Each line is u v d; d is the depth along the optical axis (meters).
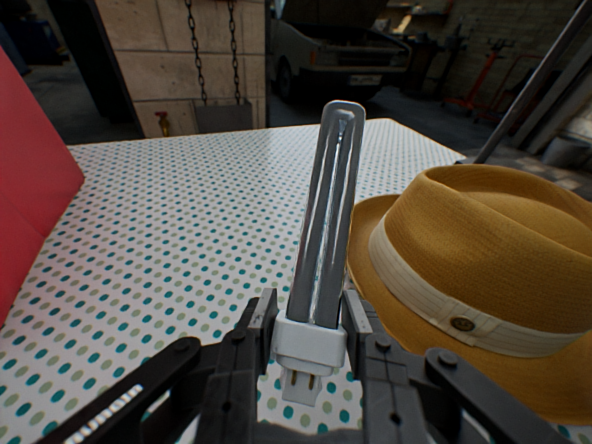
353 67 2.733
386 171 0.445
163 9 0.661
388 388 0.057
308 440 0.052
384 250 0.247
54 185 0.275
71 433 0.052
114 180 0.354
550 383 0.188
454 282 0.188
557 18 2.925
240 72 0.844
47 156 0.271
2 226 0.204
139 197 0.328
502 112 3.307
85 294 0.216
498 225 0.164
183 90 0.806
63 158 0.298
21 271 0.214
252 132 0.537
